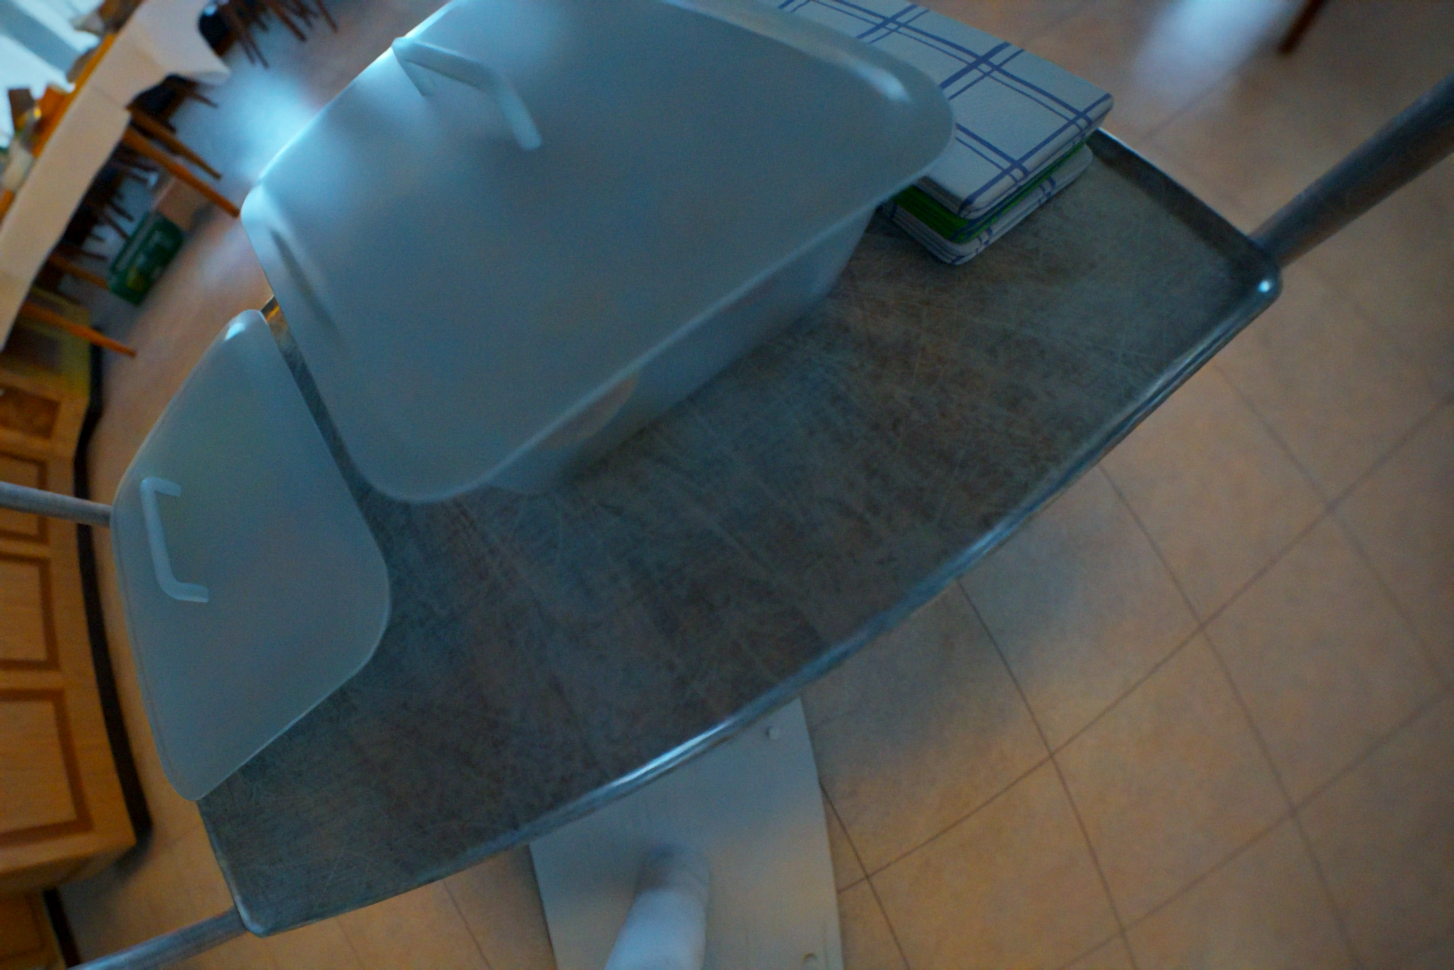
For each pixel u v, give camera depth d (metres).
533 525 0.247
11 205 0.957
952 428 0.152
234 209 1.464
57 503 0.392
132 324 1.869
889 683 0.543
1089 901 0.342
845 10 0.127
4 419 1.472
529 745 0.240
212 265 1.522
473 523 0.264
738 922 0.596
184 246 1.712
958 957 0.433
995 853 0.433
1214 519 0.280
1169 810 0.296
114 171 2.717
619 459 0.228
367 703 0.289
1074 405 0.120
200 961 1.236
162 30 0.739
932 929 0.462
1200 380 0.278
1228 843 0.237
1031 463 0.133
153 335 1.699
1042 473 0.130
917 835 0.498
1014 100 0.094
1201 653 0.289
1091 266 0.107
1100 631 0.381
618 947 0.427
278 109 1.542
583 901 0.713
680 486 0.213
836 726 0.576
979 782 0.461
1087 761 0.377
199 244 1.629
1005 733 0.449
